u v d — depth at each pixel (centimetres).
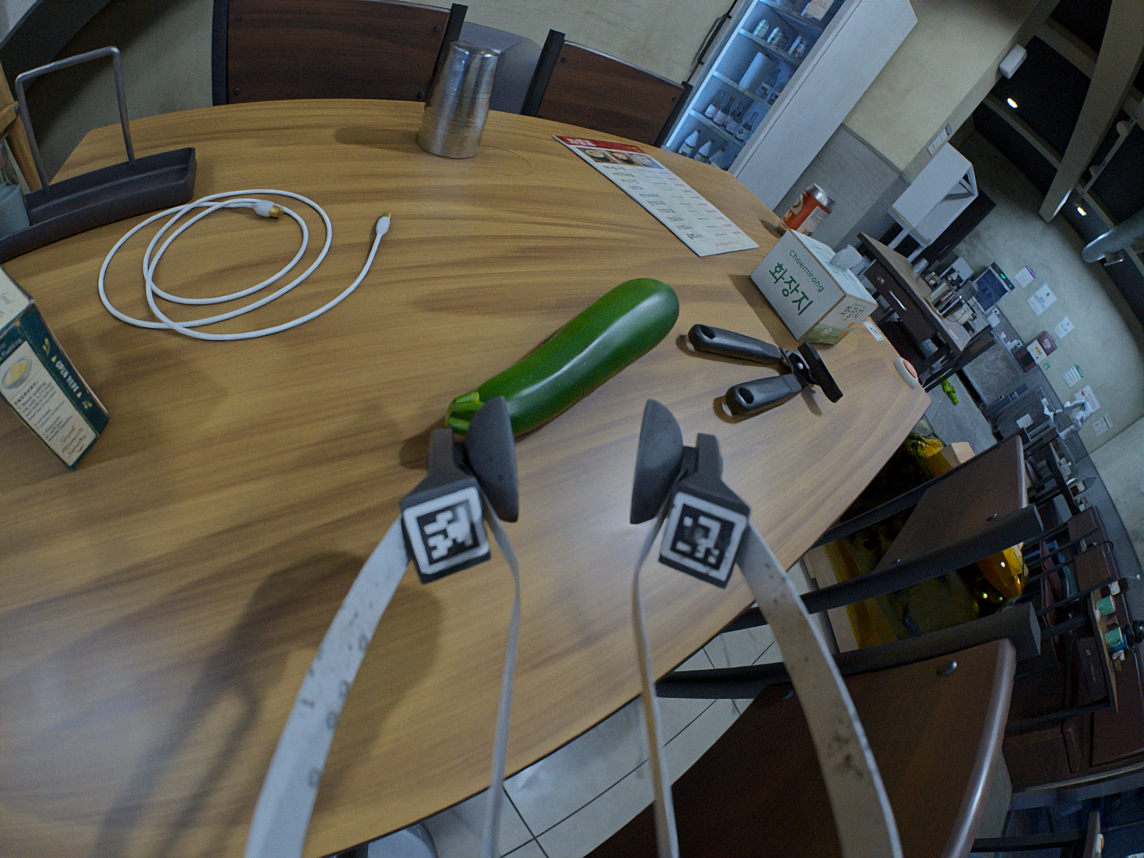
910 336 191.4
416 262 27.8
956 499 37.9
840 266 44.1
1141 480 177.5
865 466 37.5
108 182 19.1
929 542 32.8
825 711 5.2
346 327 22.6
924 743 10.7
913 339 190.7
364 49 42.0
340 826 10.3
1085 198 178.1
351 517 17.4
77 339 14.3
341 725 12.7
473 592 17.9
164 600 11.8
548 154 48.0
